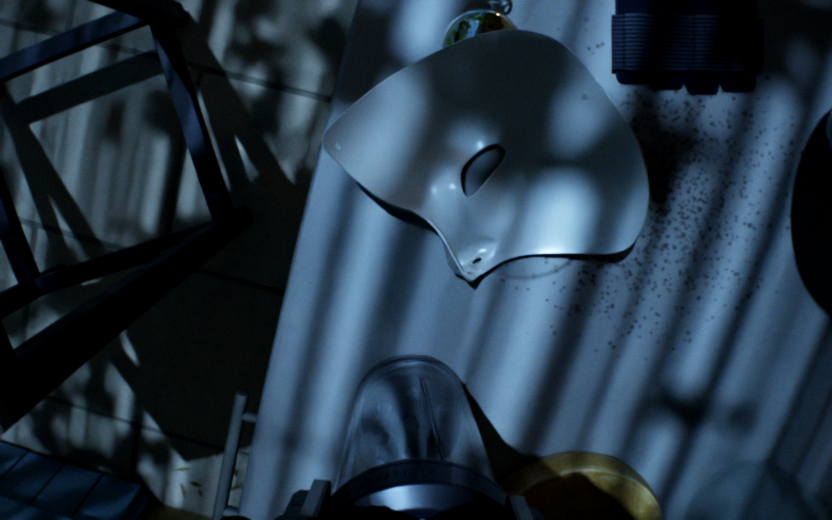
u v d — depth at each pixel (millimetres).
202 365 1321
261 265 1274
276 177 1234
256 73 1187
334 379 410
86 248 1257
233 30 1167
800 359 417
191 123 1070
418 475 247
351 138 339
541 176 380
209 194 1100
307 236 388
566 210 379
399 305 400
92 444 1361
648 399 420
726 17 359
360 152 344
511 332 406
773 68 370
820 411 428
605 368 414
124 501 1292
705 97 374
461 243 384
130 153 1214
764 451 434
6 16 1142
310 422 417
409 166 365
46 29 1153
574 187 374
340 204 384
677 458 432
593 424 423
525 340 407
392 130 357
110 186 1229
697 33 359
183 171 1226
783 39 366
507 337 407
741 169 385
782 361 417
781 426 430
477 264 384
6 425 408
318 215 385
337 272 394
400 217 387
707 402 422
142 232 1253
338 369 409
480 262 385
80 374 1321
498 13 350
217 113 1202
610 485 404
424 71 351
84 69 1173
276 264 1274
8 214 1102
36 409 1339
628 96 373
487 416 419
